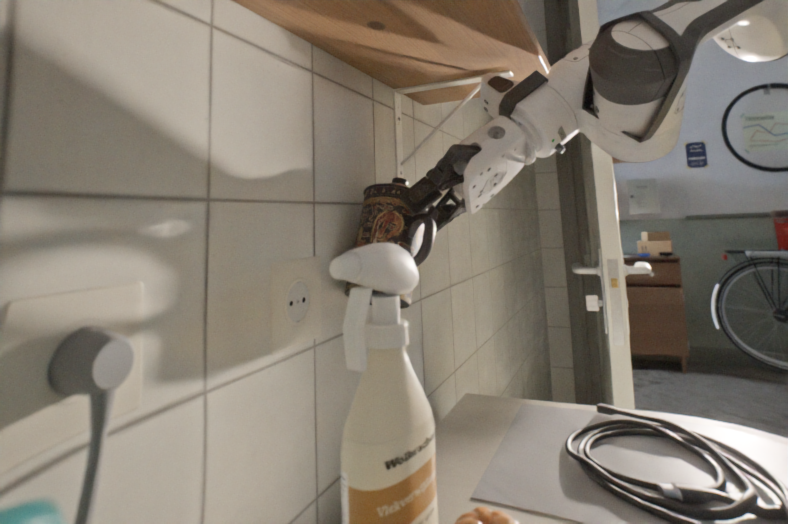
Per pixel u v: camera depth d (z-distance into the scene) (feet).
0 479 0.871
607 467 1.735
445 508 1.532
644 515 1.486
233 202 1.395
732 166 12.520
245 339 1.390
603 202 3.518
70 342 0.930
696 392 10.315
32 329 0.894
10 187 0.884
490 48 1.947
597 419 2.147
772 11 1.784
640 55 1.575
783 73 12.291
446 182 1.801
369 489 1.084
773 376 11.388
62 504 0.943
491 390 3.632
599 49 1.691
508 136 1.868
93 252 1.013
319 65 1.874
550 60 6.568
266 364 1.459
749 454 1.868
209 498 1.222
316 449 1.640
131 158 1.115
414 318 2.475
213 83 1.367
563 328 6.169
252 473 1.362
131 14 1.147
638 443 1.906
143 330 1.101
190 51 1.303
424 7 1.550
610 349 3.388
